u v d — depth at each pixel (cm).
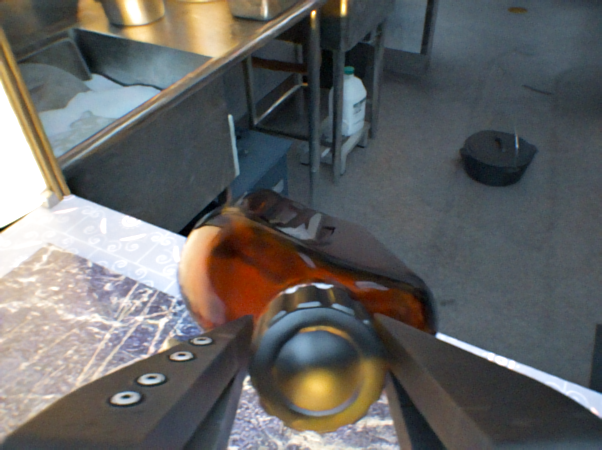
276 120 273.5
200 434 11.2
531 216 211.4
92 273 64.0
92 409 7.9
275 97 275.4
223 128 128.2
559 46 343.7
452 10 399.3
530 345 163.5
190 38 130.5
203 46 126.4
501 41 351.4
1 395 51.4
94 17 143.0
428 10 287.3
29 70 127.3
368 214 213.6
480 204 217.7
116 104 132.3
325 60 284.3
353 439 47.5
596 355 159.9
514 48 342.1
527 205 216.8
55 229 70.6
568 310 174.0
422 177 232.9
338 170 222.5
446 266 190.4
